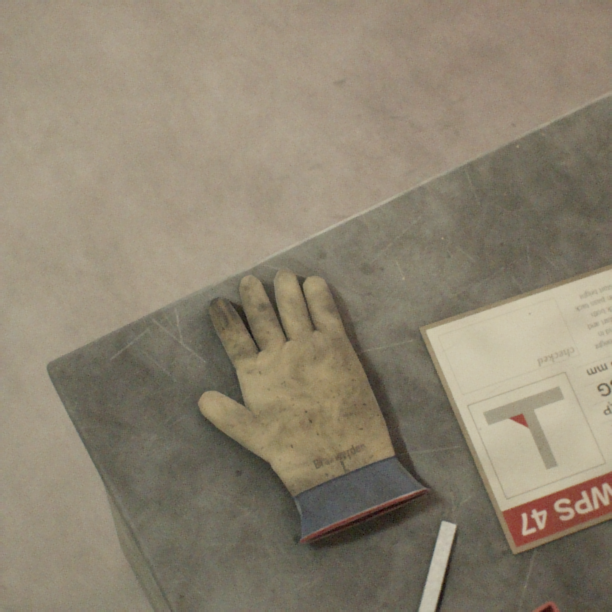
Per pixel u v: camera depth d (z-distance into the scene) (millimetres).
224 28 2237
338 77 2218
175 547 1160
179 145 2153
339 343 1218
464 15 2278
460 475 1201
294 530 1173
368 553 1170
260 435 1179
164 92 2186
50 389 1993
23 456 1954
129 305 2049
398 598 1157
